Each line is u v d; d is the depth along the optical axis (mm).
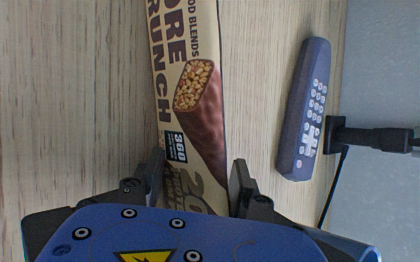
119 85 180
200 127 162
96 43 168
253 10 260
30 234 114
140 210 115
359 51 385
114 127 181
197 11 149
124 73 182
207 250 96
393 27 357
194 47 154
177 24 158
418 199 345
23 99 146
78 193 169
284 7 291
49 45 152
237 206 160
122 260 86
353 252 234
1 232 145
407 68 348
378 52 369
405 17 348
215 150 161
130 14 181
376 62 371
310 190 366
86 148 170
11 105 143
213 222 114
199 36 151
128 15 180
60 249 91
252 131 275
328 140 371
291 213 339
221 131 160
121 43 179
